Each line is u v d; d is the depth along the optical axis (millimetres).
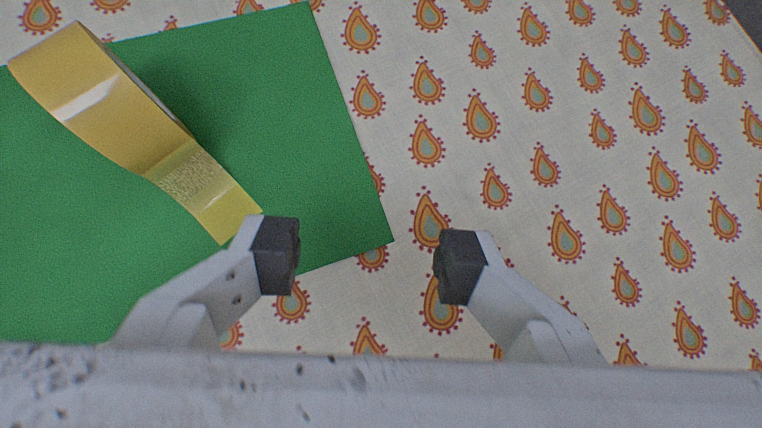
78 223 212
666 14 304
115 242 212
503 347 83
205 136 232
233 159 231
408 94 260
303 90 247
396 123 254
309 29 259
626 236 253
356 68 260
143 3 253
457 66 270
